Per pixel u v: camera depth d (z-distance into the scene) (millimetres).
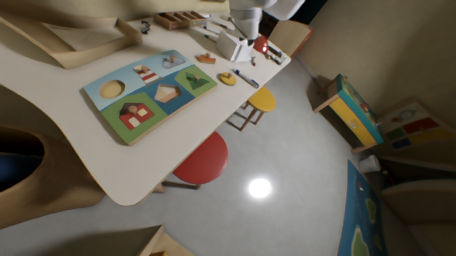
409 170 1784
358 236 1054
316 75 2282
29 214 243
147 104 268
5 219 222
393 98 1485
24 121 336
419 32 1111
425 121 1330
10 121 323
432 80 1186
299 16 2368
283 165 1058
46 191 235
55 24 254
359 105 1409
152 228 553
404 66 1246
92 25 292
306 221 906
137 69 295
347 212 1132
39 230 374
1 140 268
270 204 858
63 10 270
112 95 250
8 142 275
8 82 181
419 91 1271
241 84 452
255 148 1020
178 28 468
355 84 1823
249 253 667
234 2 218
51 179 236
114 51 301
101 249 411
